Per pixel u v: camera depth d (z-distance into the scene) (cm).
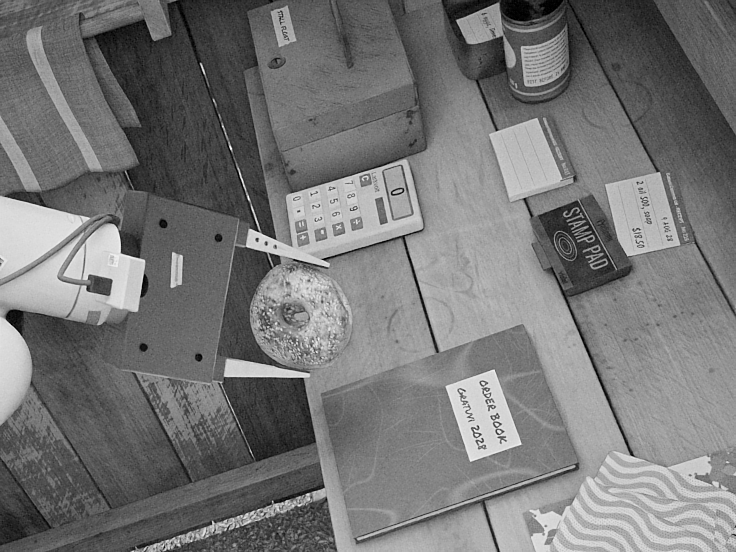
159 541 229.4
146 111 161.3
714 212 121.7
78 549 218.1
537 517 104.1
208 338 92.7
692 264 118.2
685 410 107.7
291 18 144.7
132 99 159.7
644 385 110.5
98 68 144.7
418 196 134.0
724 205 122.0
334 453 111.9
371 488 108.4
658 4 134.5
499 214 129.1
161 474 215.4
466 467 107.3
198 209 90.3
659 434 106.8
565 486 105.6
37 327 184.6
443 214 131.2
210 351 93.0
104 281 82.2
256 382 203.2
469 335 119.3
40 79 142.2
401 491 107.4
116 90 146.7
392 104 132.9
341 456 111.5
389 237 129.9
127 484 215.4
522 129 135.4
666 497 102.1
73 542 216.4
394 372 116.4
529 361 113.3
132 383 197.3
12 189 151.2
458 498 105.5
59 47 138.3
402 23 154.9
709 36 120.4
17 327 89.1
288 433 214.5
